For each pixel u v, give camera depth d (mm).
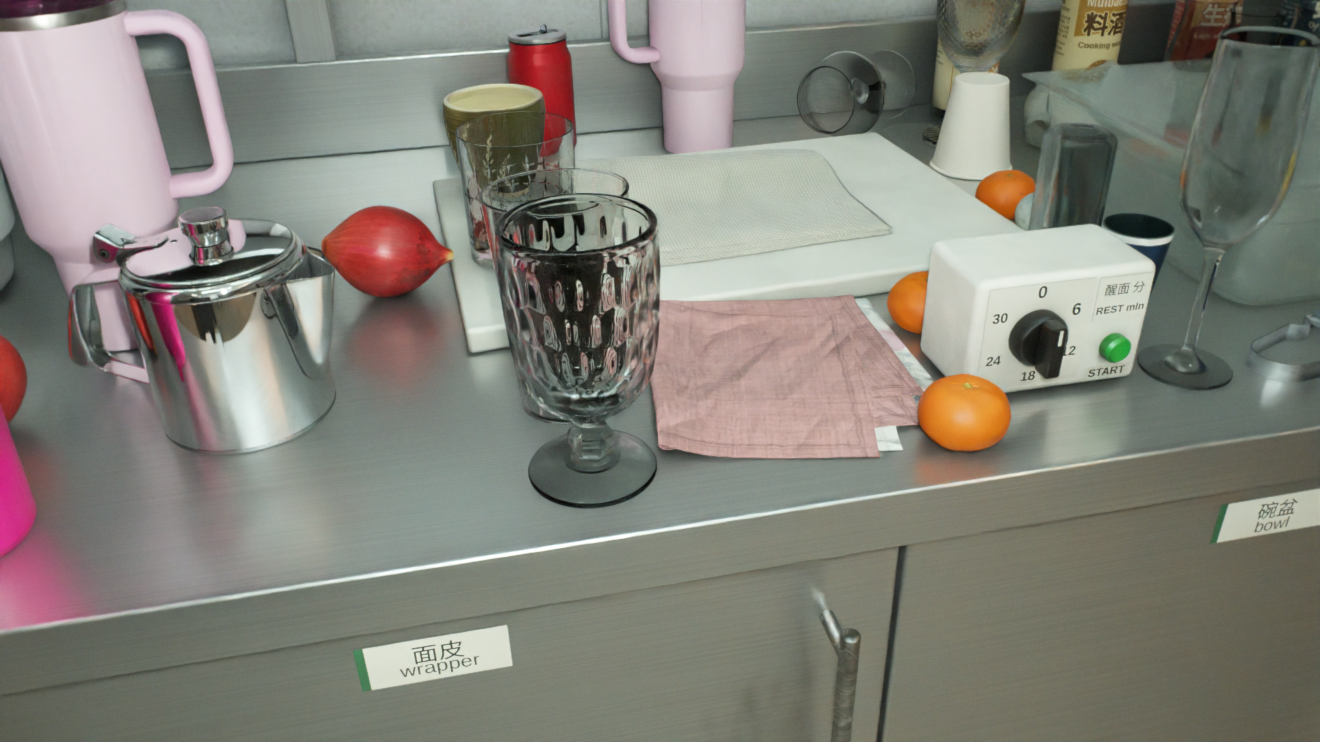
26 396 684
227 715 573
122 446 630
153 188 698
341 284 826
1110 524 652
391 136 1112
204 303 570
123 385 694
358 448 623
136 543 549
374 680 583
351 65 1068
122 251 614
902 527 587
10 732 547
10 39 614
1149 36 1248
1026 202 857
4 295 821
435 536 549
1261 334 722
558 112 1049
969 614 664
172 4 1026
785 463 600
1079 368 656
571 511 565
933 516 588
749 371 676
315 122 1088
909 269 785
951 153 1006
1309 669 775
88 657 511
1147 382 670
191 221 589
